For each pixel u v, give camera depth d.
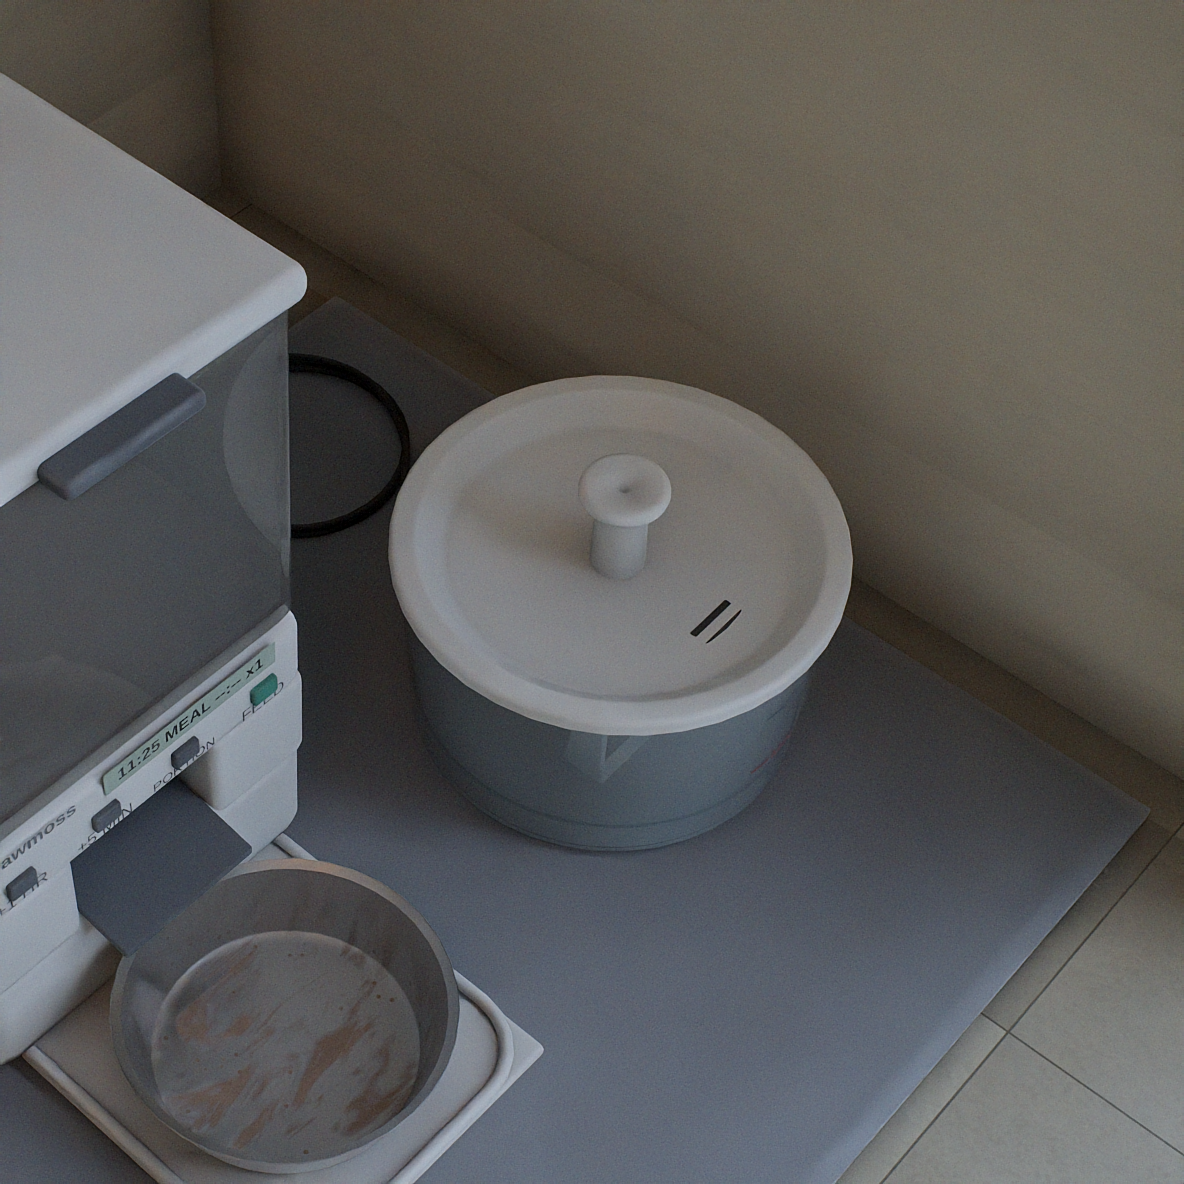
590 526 0.941
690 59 0.937
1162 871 0.955
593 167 1.022
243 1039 0.882
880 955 0.916
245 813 0.907
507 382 1.150
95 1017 0.891
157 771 0.828
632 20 0.948
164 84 1.168
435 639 0.885
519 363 1.153
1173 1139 0.873
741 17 0.903
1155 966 0.924
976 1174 0.864
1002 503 0.963
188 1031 0.884
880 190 0.905
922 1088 0.888
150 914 0.854
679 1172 0.854
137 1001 0.870
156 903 0.857
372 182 1.150
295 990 0.897
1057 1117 0.880
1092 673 0.986
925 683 1.008
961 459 0.965
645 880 0.945
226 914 0.902
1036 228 0.860
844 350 0.976
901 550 1.028
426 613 0.894
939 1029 0.894
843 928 0.927
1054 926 0.934
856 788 0.975
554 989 0.911
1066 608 0.973
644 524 0.884
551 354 1.129
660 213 1.008
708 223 0.989
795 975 0.913
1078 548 0.946
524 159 1.053
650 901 0.938
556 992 0.910
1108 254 0.843
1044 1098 0.885
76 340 0.686
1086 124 0.815
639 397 0.969
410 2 1.044
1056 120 0.823
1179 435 0.871
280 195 1.218
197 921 0.895
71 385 0.673
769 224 0.962
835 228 0.936
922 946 0.919
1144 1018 0.908
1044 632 0.992
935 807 0.966
